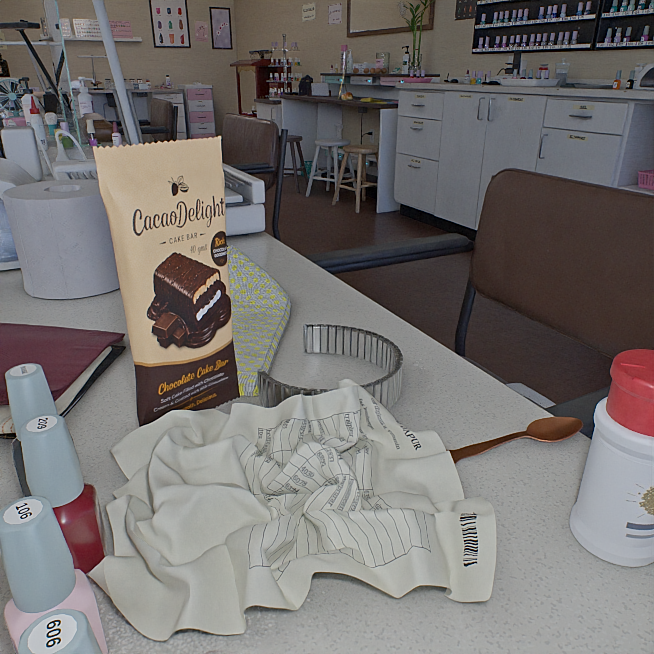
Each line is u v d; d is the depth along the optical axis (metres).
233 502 0.278
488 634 0.233
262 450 0.341
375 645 0.228
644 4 2.613
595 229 0.835
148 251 0.304
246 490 0.279
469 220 3.406
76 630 0.149
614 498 0.255
